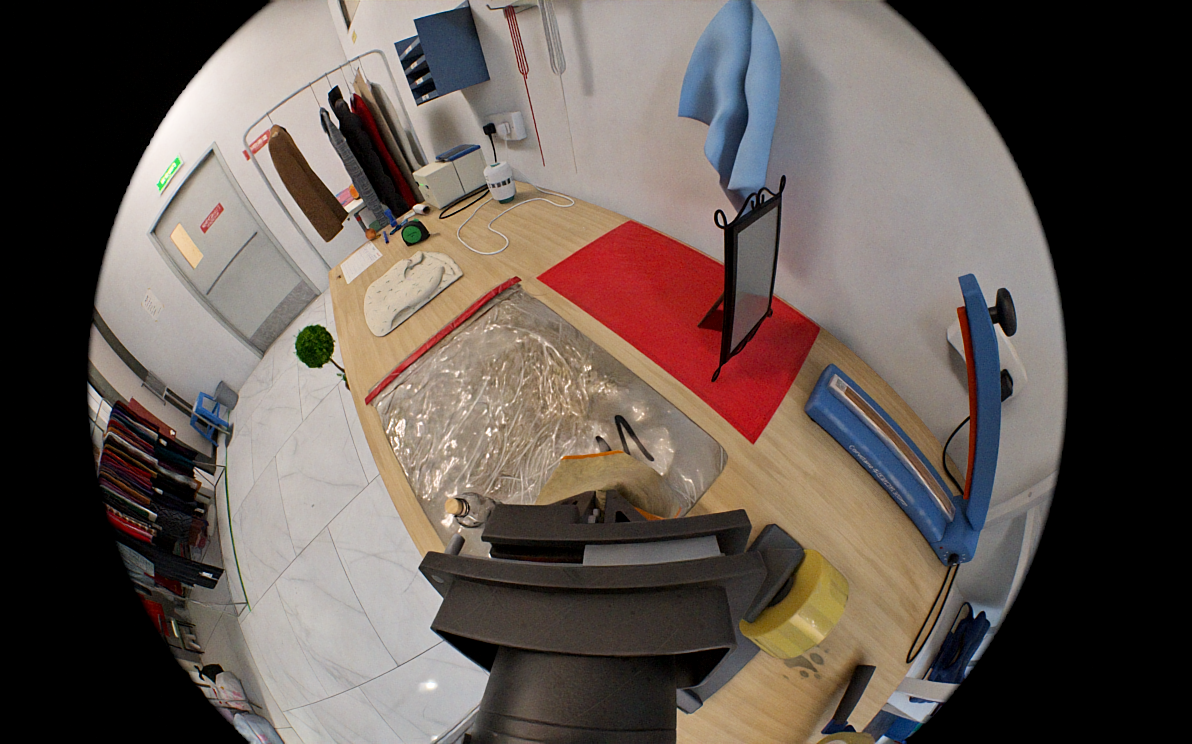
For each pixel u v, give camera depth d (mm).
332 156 1448
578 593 66
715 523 77
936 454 239
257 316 1724
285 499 1137
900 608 148
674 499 291
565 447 365
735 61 177
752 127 228
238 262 1294
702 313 440
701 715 166
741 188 302
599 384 404
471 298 533
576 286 504
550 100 488
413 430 405
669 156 429
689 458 336
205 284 1056
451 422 405
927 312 214
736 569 60
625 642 51
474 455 375
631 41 262
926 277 191
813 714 110
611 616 59
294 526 1048
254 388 1724
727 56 179
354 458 1227
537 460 361
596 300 481
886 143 133
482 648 76
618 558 75
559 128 549
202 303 1077
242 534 1003
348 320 584
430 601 867
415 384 449
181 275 743
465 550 312
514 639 54
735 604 64
